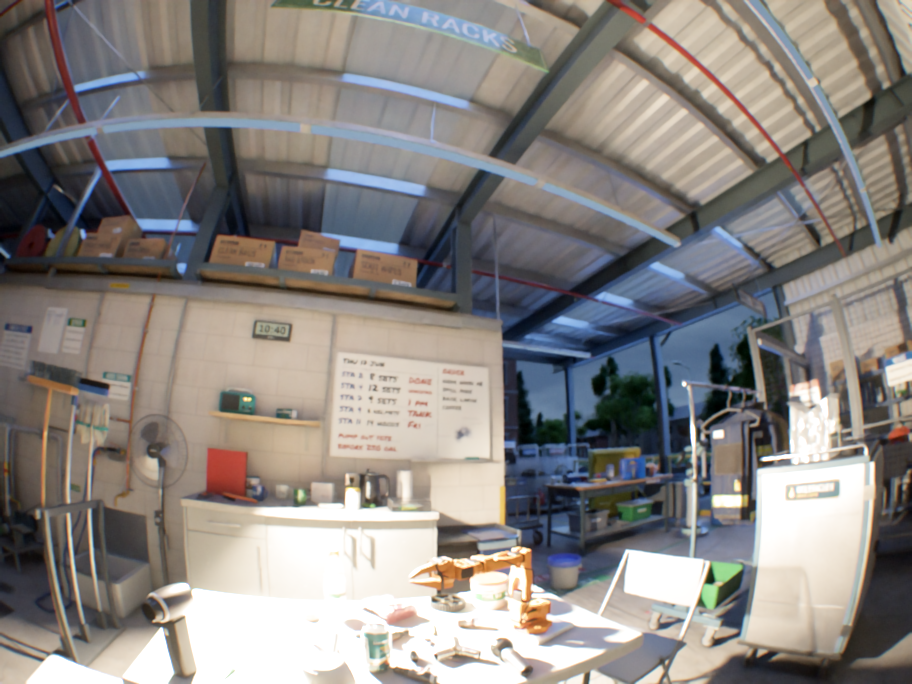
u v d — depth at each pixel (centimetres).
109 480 173.1
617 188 333.7
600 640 70.4
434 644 74.8
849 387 169.3
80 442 167.4
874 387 230.5
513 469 774.2
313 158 294.0
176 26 118.8
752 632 99.5
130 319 204.6
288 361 249.3
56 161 177.2
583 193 251.1
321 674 47.2
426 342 293.0
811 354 336.7
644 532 449.6
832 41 74.0
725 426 201.1
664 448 593.9
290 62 188.0
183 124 151.9
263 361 242.2
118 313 200.6
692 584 103.4
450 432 281.4
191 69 157.9
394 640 75.7
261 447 228.2
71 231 184.6
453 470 276.3
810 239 308.3
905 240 177.3
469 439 285.8
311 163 302.2
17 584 65.5
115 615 101.6
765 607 99.2
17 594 57.9
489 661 65.9
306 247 266.6
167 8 100.1
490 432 293.3
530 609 81.2
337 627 79.4
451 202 345.2
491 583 99.7
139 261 202.4
